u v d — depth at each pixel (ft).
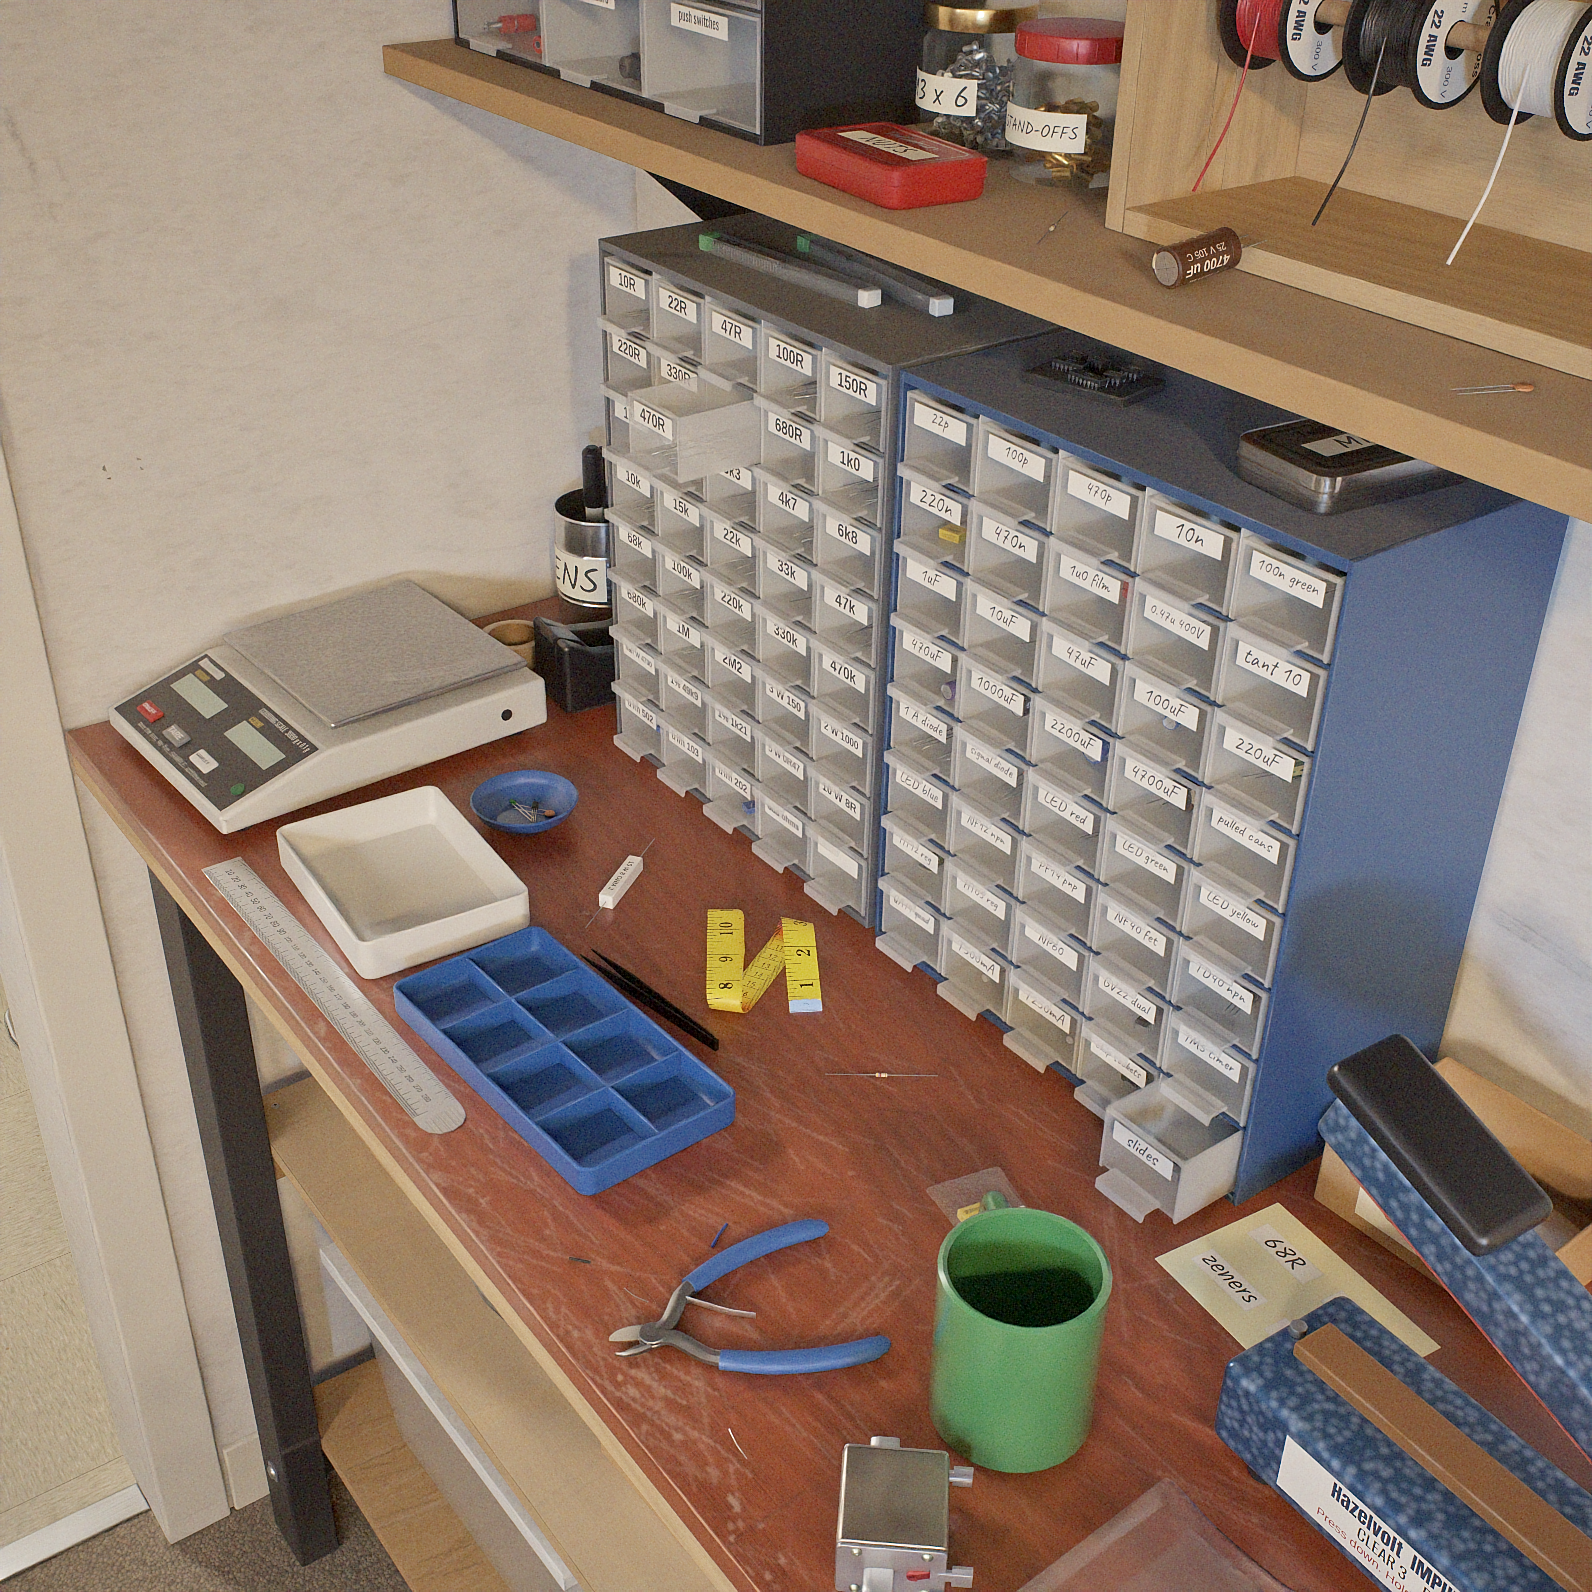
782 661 3.859
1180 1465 2.702
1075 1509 2.636
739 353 3.723
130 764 4.337
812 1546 2.579
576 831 4.119
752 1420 2.760
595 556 4.778
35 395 4.121
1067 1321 2.548
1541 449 2.142
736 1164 3.224
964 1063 3.462
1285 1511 2.638
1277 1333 2.687
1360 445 2.724
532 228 4.656
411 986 3.562
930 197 3.012
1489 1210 2.264
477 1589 5.167
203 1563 5.791
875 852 3.733
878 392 3.483
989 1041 3.518
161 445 4.337
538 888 3.929
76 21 3.847
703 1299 2.960
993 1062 3.466
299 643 4.450
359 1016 3.550
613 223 4.784
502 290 4.681
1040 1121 3.329
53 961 4.717
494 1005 3.494
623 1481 4.091
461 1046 3.469
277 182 4.233
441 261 4.551
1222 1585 2.535
